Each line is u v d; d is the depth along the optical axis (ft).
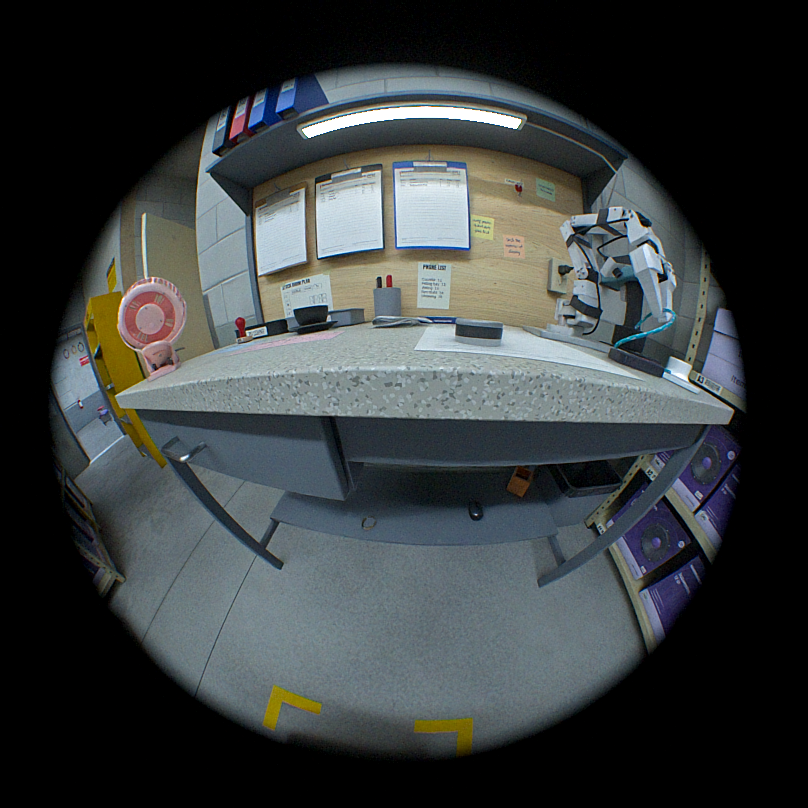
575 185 0.765
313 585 1.991
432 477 2.935
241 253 1.650
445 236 1.380
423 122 0.578
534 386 0.292
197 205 1.087
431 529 2.163
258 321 1.998
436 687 0.871
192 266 2.997
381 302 1.605
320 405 0.358
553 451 0.516
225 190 0.812
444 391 0.318
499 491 2.578
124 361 2.186
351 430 0.547
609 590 1.222
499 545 2.434
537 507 2.225
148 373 3.020
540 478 2.686
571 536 2.239
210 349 4.478
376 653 1.272
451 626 1.529
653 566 0.799
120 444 4.156
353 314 1.503
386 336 0.668
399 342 0.528
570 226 0.630
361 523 2.261
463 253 1.514
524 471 2.520
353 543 2.630
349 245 1.493
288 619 1.506
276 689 0.642
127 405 0.515
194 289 3.345
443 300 1.793
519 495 2.443
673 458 0.535
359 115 0.457
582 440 0.482
